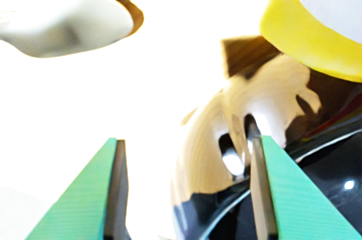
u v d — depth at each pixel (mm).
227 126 234
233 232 307
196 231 232
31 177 258
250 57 265
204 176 230
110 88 241
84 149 261
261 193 126
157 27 229
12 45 194
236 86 241
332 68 205
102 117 251
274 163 133
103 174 123
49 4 191
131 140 271
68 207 112
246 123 227
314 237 112
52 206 112
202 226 229
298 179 129
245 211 315
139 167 288
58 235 105
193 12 231
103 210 113
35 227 106
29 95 223
